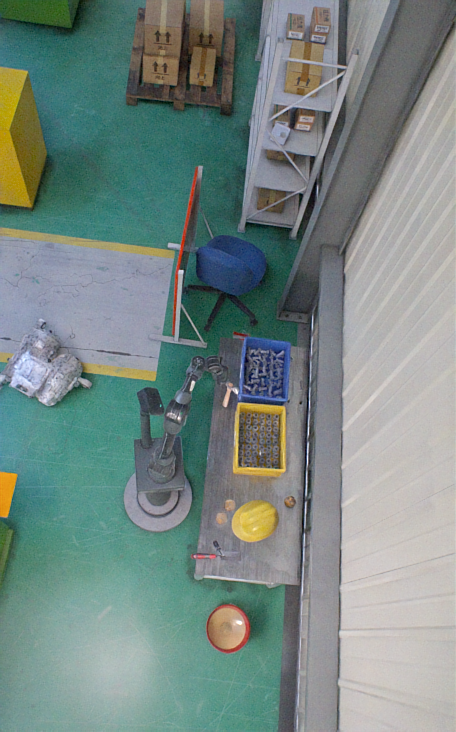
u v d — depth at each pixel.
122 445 4.528
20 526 4.228
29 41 6.121
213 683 3.946
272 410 3.821
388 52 2.837
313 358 4.880
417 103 3.064
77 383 4.570
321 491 3.510
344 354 3.899
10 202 5.202
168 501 4.253
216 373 3.295
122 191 5.473
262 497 3.683
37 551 4.172
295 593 4.217
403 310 2.834
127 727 3.803
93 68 6.053
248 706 3.911
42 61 6.027
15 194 5.097
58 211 5.321
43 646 3.941
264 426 3.858
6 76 4.640
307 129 4.629
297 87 4.159
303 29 4.372
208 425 4.653
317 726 3.025
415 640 2.283
